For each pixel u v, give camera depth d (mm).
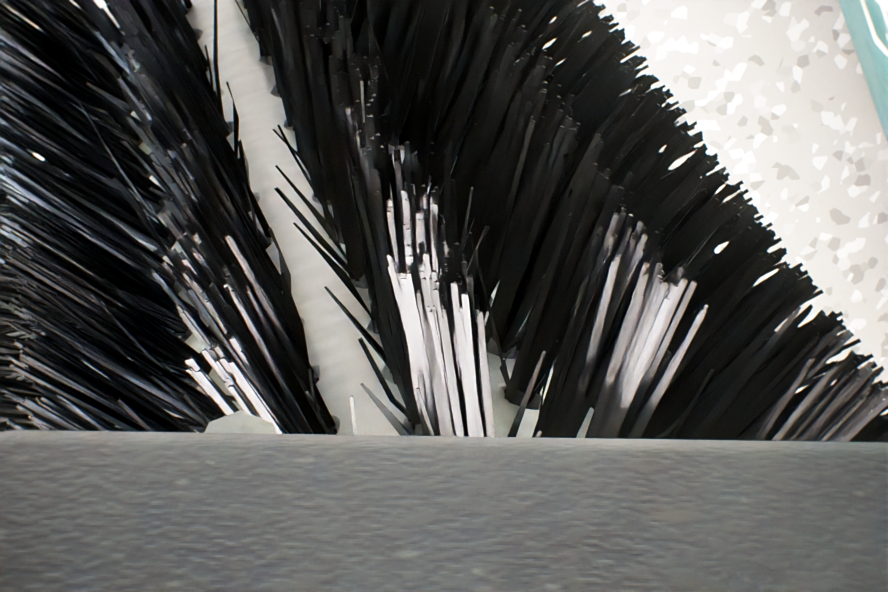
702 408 139
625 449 57
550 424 139
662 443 58
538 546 51
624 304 135
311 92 157
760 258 143
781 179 411
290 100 173
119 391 142
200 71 185
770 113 404
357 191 139
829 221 418
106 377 142
